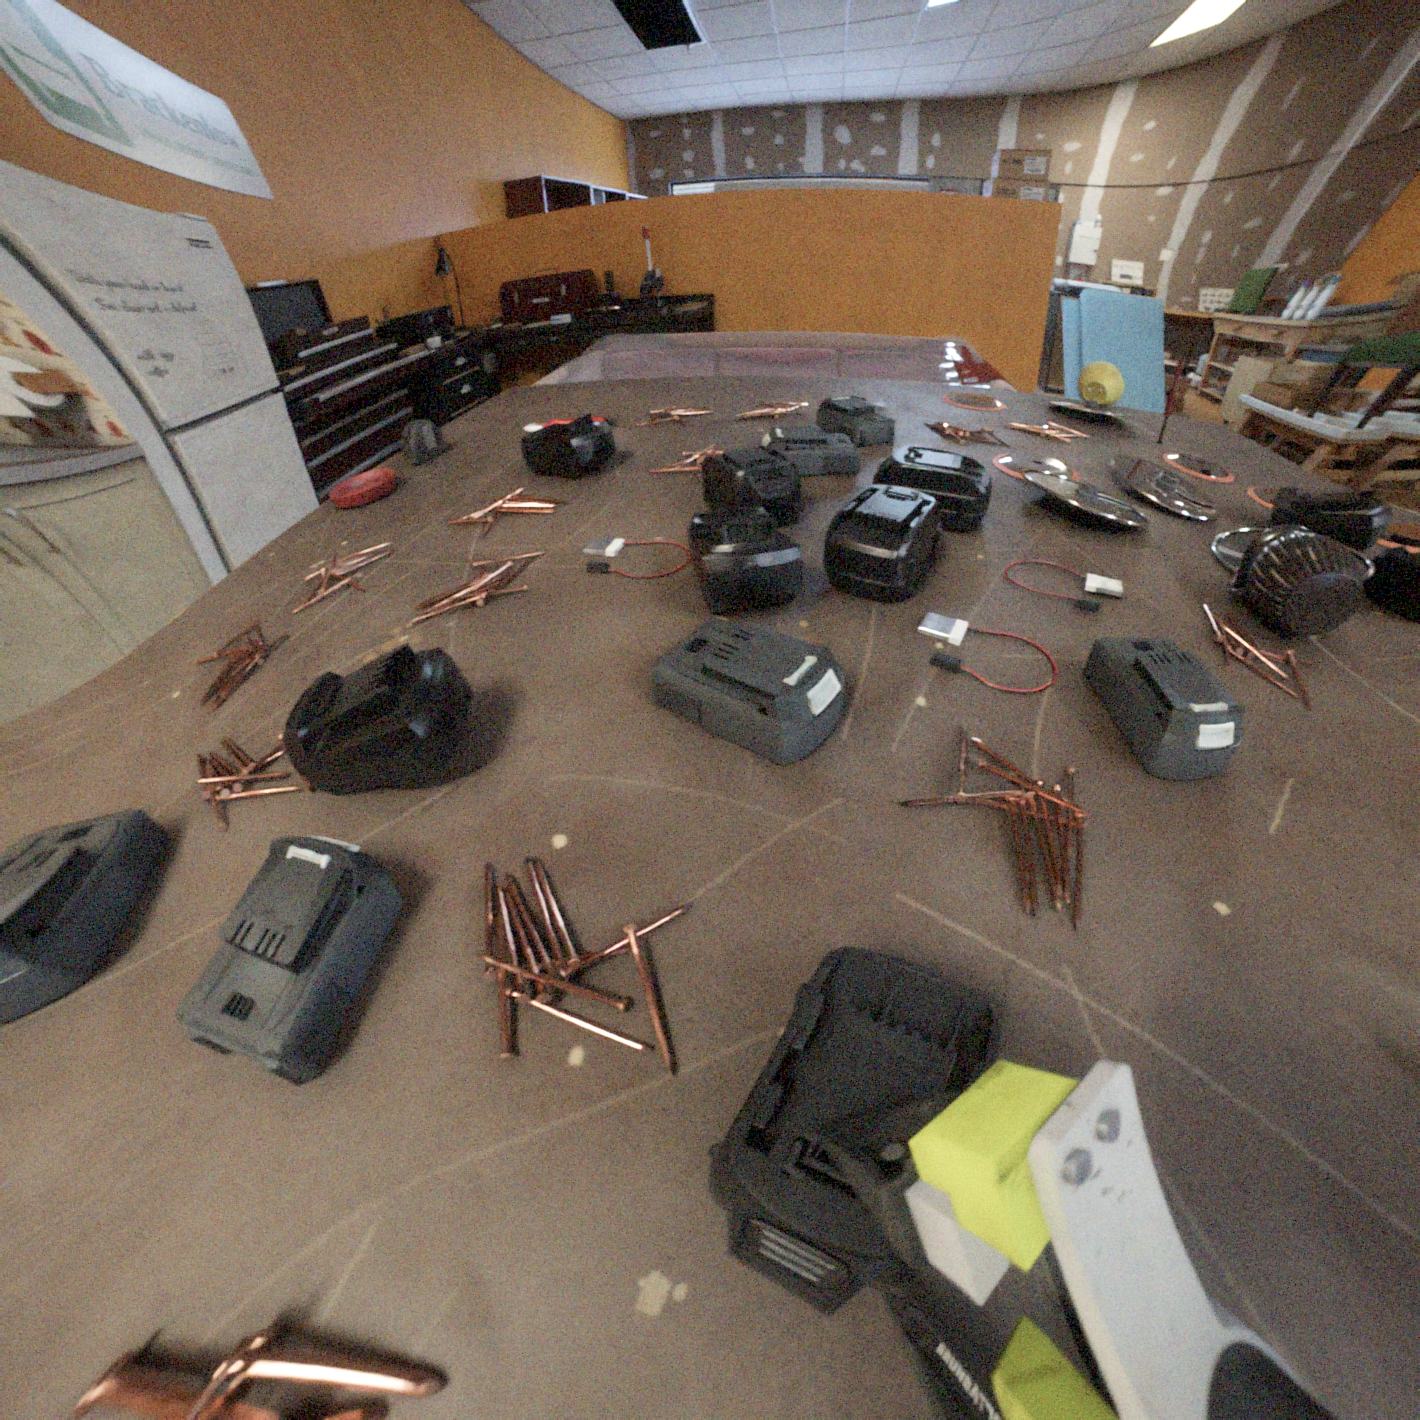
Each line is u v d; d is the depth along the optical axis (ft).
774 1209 0.476
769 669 1.219
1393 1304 0.543
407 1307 0.544
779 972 0.892
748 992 0.870
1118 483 2.428
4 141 5.398
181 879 1.009
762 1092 0.570
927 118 18.561
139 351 4.717
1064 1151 0.263
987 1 12.122
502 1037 0.797
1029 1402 0.273
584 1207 0.631
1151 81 17.008
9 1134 0.698
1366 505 1.776
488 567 1.963
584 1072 0.778
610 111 18.521
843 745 1.261
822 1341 0.516
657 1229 0.611
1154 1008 0.771
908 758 1.223
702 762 1.243
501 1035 0.801
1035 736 1.249
